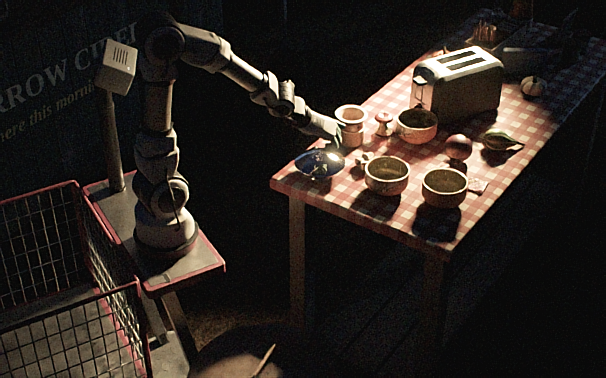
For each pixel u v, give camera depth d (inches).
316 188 100.39
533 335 130.01
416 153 106.04
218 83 181.71
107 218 98.45
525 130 110.09
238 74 85.92
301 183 101.17
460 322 119.13
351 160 104.87
